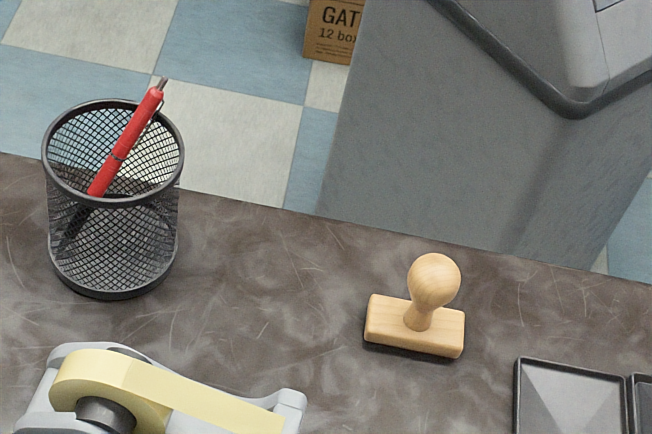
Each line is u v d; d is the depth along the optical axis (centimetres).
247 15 215.2
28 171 70.0
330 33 204.1
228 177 186.2
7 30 201.4
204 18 212.5
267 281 67.3
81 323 63.1
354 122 156.0
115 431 53.6
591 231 159.8
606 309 70.2
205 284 66.4
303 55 209.0
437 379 64.5
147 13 210.8
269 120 196.8
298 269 68.3
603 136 131.2
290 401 55.7
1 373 60.2
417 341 64.3
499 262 71.3
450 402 63.6
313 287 67.6
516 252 142.3
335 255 69.5
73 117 61.4
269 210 71.2
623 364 67.5
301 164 190.9
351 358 64.6
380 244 70.7
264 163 189.7
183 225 69.1
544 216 138.9
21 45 199.4
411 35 136.7
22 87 192.4
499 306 68.9
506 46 123.1
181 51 205.2
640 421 63.3
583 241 160.9
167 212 67.7
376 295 65.8
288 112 199.0
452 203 144.7
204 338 63.8
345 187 165.7
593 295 70.8
